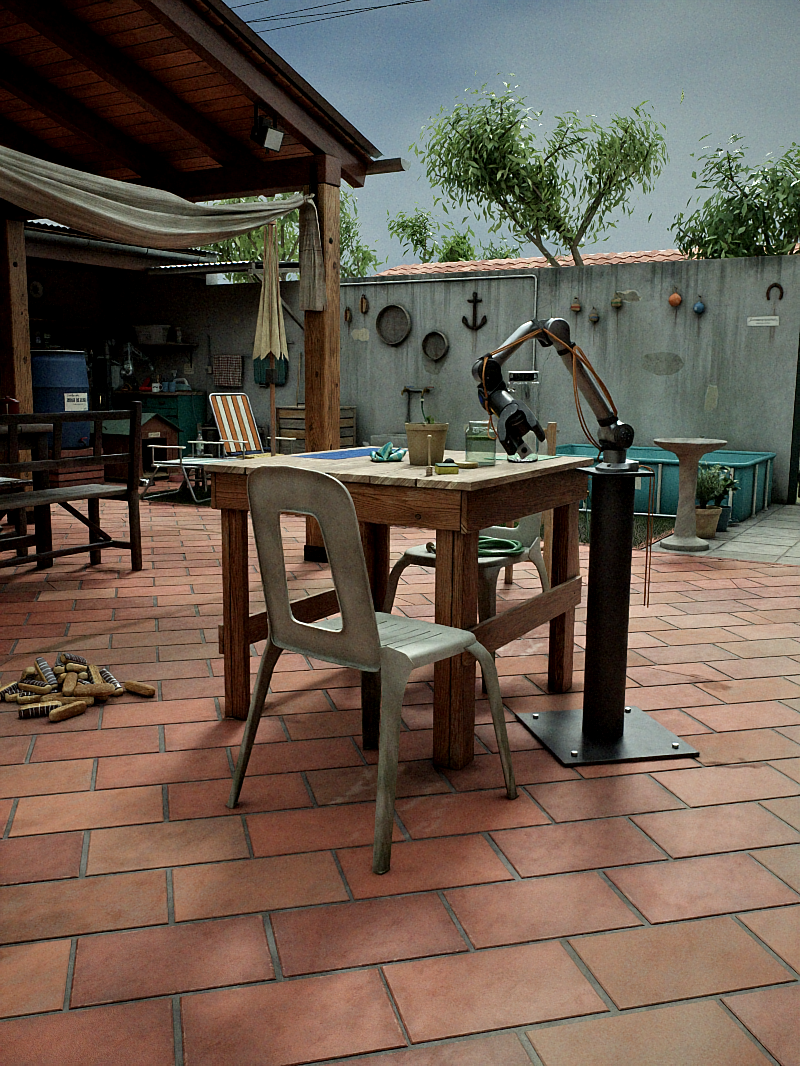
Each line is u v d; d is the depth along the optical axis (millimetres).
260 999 1688
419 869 2137
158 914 1950
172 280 11672
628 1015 1654
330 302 5436
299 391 10942
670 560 5794
